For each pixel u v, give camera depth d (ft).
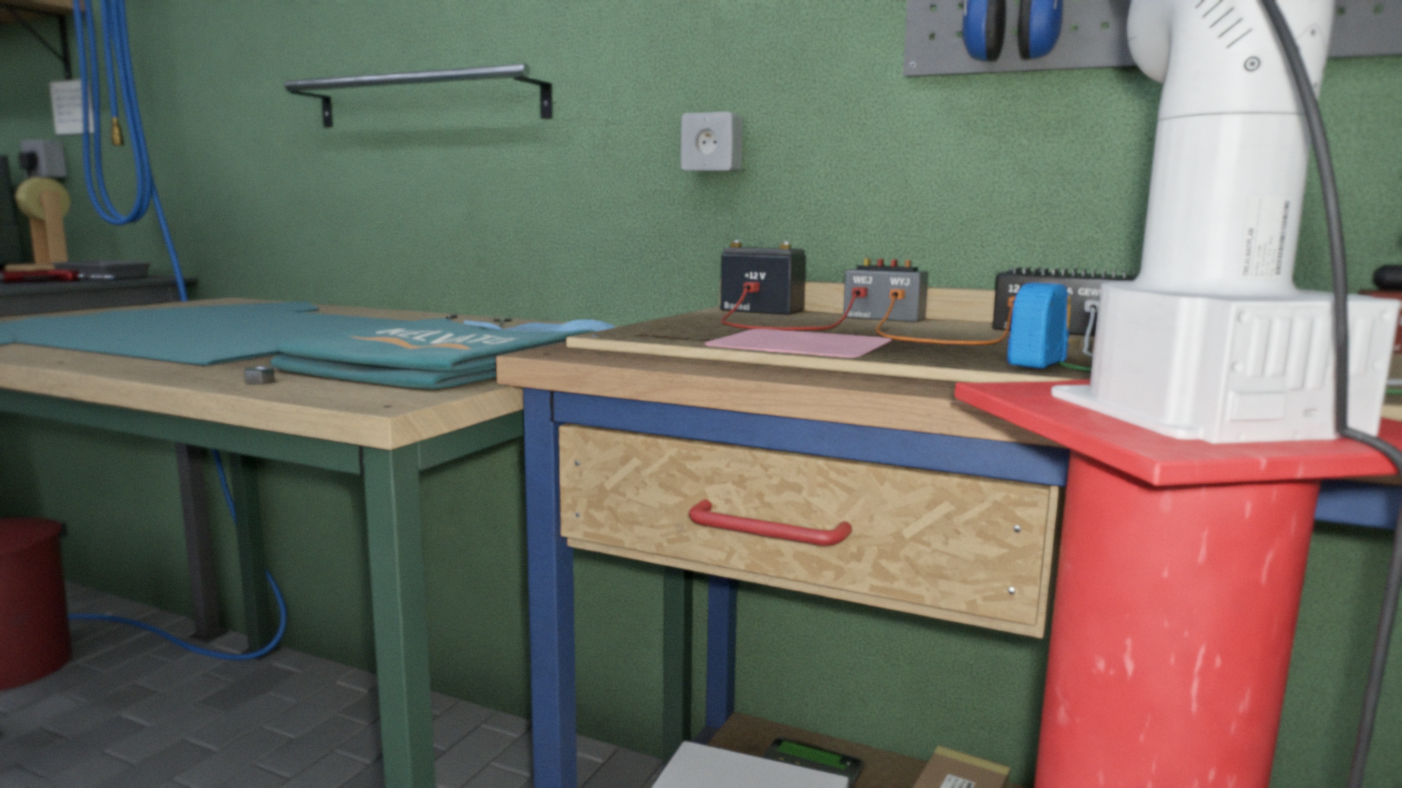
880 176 4.543
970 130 4.323
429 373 3.347
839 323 4.035
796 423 2.933
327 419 3.011
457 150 5.613
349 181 6.033
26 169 7.145
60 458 8.081
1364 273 3.764
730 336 3.600
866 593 2.939
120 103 6.869
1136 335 1.722
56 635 6.740
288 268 6.423
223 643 7.253
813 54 4.573
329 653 6.998
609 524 3.321
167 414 3.472
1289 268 1.696
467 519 6.136
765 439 2.990
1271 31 1.576
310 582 6.939
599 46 5.071
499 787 5.502
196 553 7.154
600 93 5.122
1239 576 1.687
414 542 3.154
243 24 6.183
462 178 5.636
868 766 4.874
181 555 7.576
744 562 3.109
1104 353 1.825
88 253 7.370
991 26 3.907
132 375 3.559
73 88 7.052
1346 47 3.608
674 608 5.303
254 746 5.871
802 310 4.617
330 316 5.483
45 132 7.325
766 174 4.795
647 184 5.102
